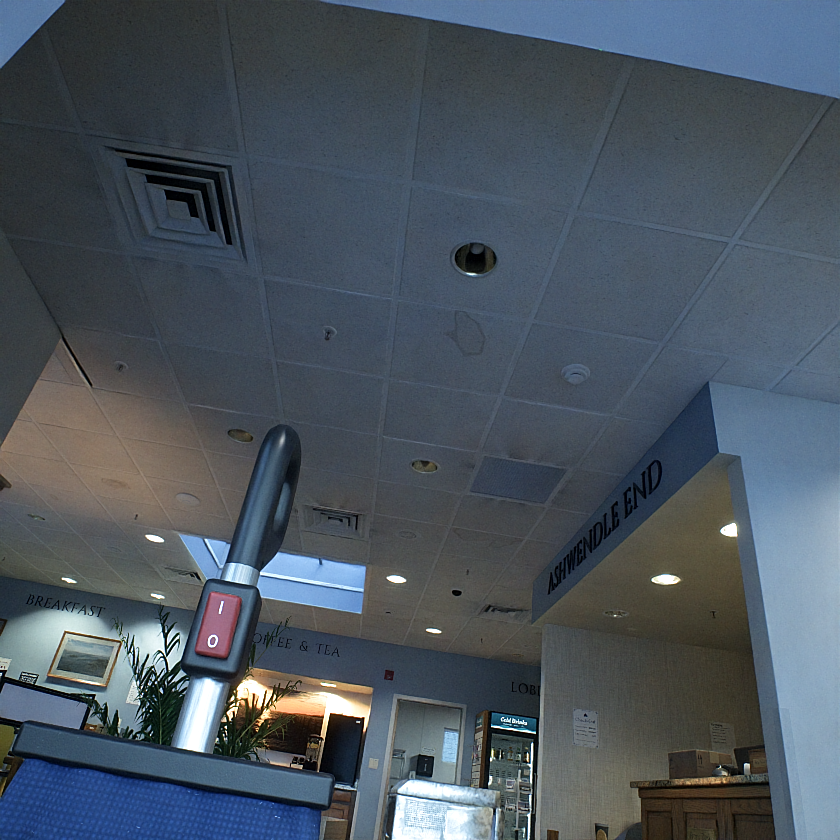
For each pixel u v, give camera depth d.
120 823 0.330
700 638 5.163
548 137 2.000
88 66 1.988
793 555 2.491
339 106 2.006
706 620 4.736
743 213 2.136
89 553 6.889
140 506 5.379
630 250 2.342
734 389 2.919
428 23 1.755
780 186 2.025
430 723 11.399
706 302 2.511
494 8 1.297
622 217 2.224
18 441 4.580
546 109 1.921
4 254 2.741
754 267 2.326
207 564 6.996
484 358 3.016
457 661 8.582
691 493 3.069
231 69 1.947
